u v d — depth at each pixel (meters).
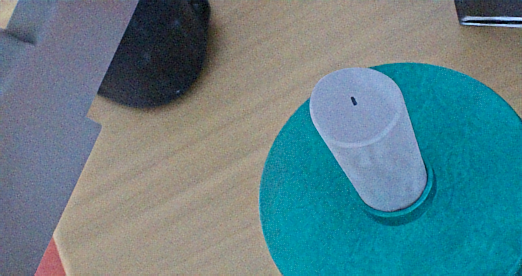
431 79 0.183
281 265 0.174
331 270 0.171
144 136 0.337
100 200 0.330
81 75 0.085
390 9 0.333
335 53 0.331
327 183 0.179
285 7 0.345
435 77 0.183
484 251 0.166
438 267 0.167
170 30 0.316
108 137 0.340
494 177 0.171
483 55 0.316
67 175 0.089
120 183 0.331
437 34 0.324
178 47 0.321
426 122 0.179
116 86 0.326
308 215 0.177
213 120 0.332
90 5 0.081
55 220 0.091
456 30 0.323
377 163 0.150
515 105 0.305
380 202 0.166
